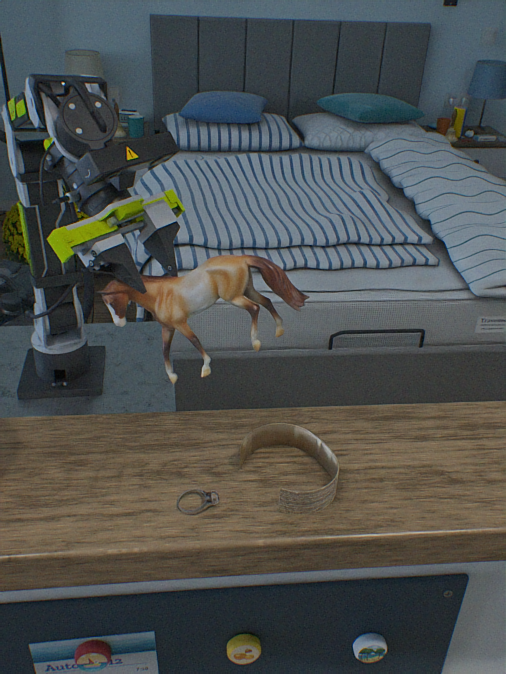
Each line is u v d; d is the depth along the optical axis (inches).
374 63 143.81
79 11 134.77
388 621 20.78
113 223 30.39
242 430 19.33
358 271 87.62
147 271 86.04
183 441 18.81
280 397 86.01
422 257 89.46
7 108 36.76
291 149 134.67
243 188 105.70
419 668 22.25
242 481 17.55
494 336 87.12
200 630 20.03
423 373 86.45
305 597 19.77
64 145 29.20
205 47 138.59
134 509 16.58
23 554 15.31
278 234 90.61
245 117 127.58
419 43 142.74
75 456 18.12
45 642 19.51
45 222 41.53
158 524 16.19
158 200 32.56
